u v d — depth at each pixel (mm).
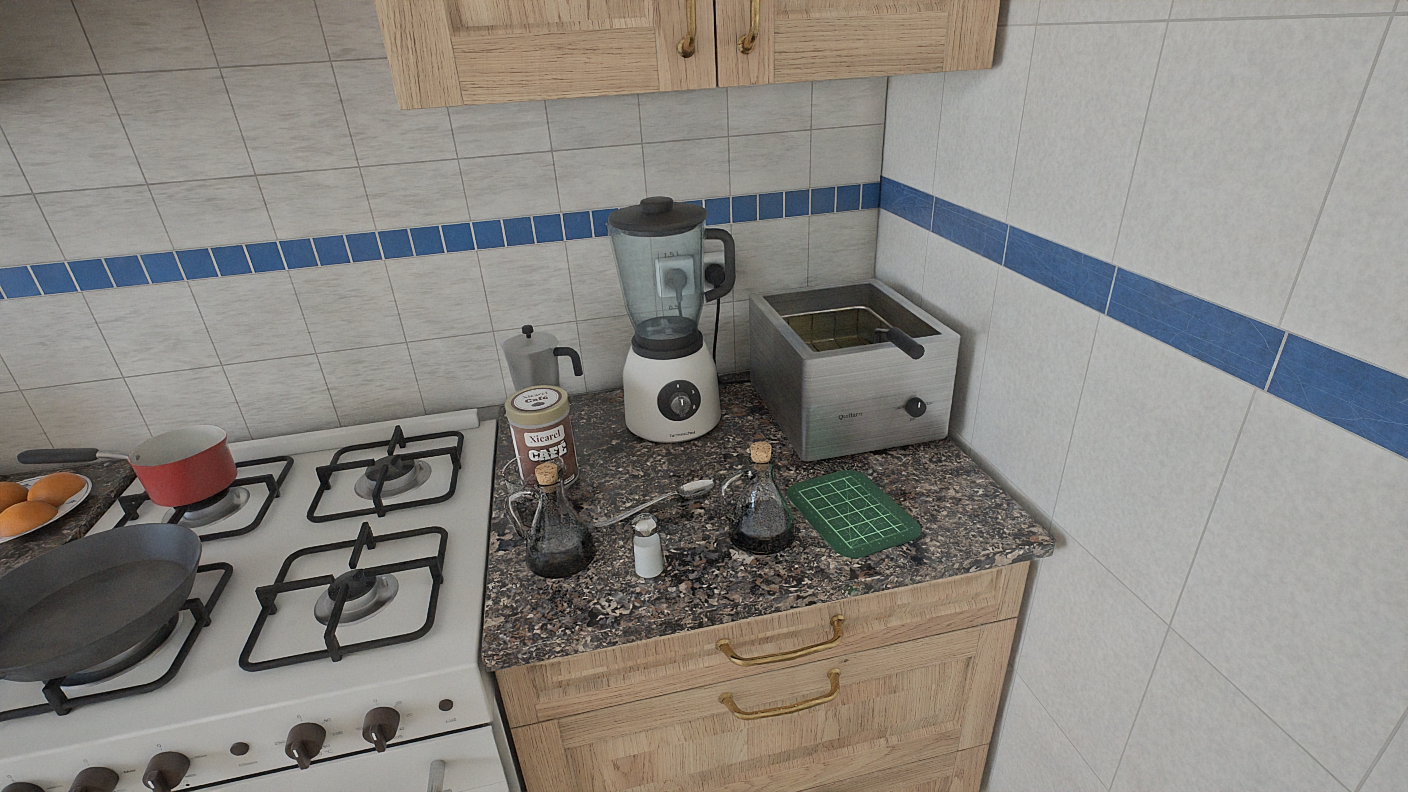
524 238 1193
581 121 1132
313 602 892
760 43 829
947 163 1073
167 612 801
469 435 1253
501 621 831
